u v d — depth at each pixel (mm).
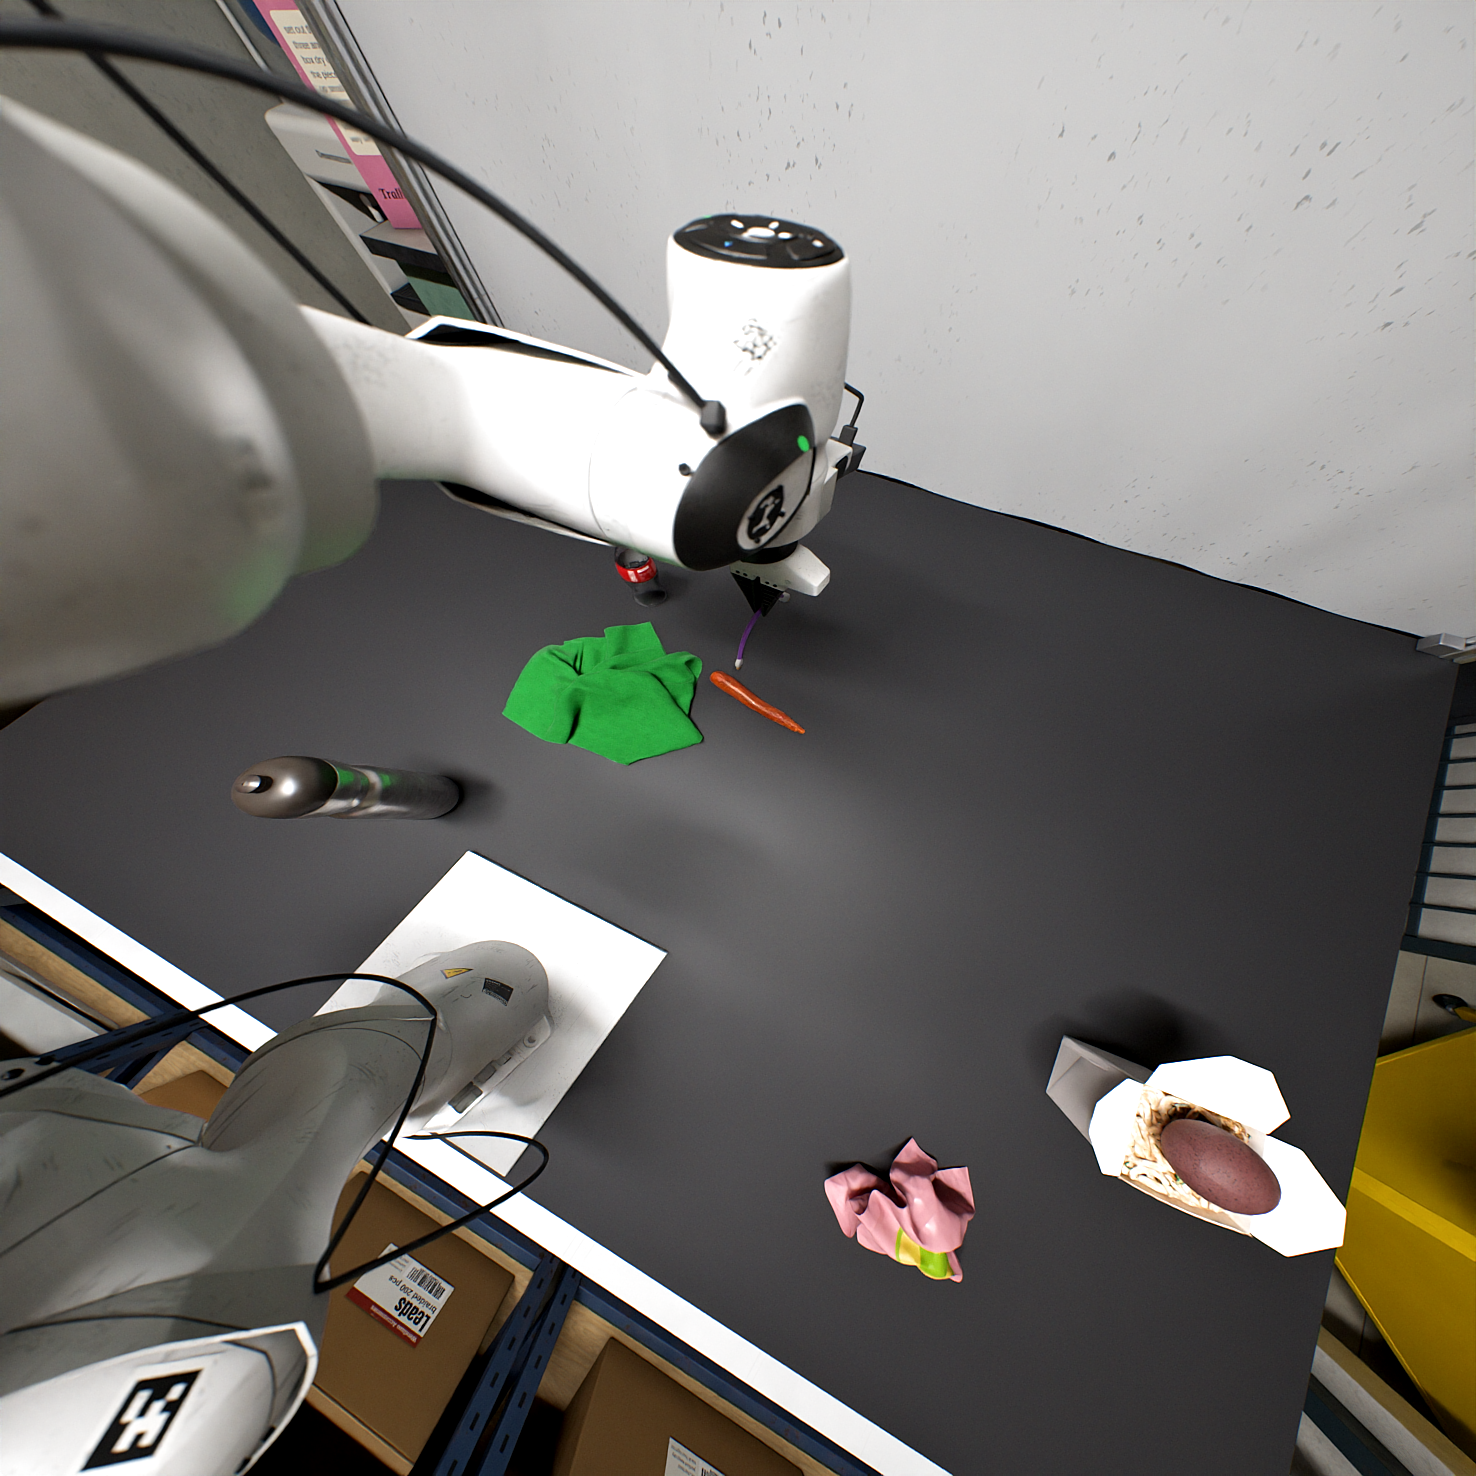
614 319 734
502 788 602
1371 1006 498
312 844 579
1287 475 551
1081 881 549
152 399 56
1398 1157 775
